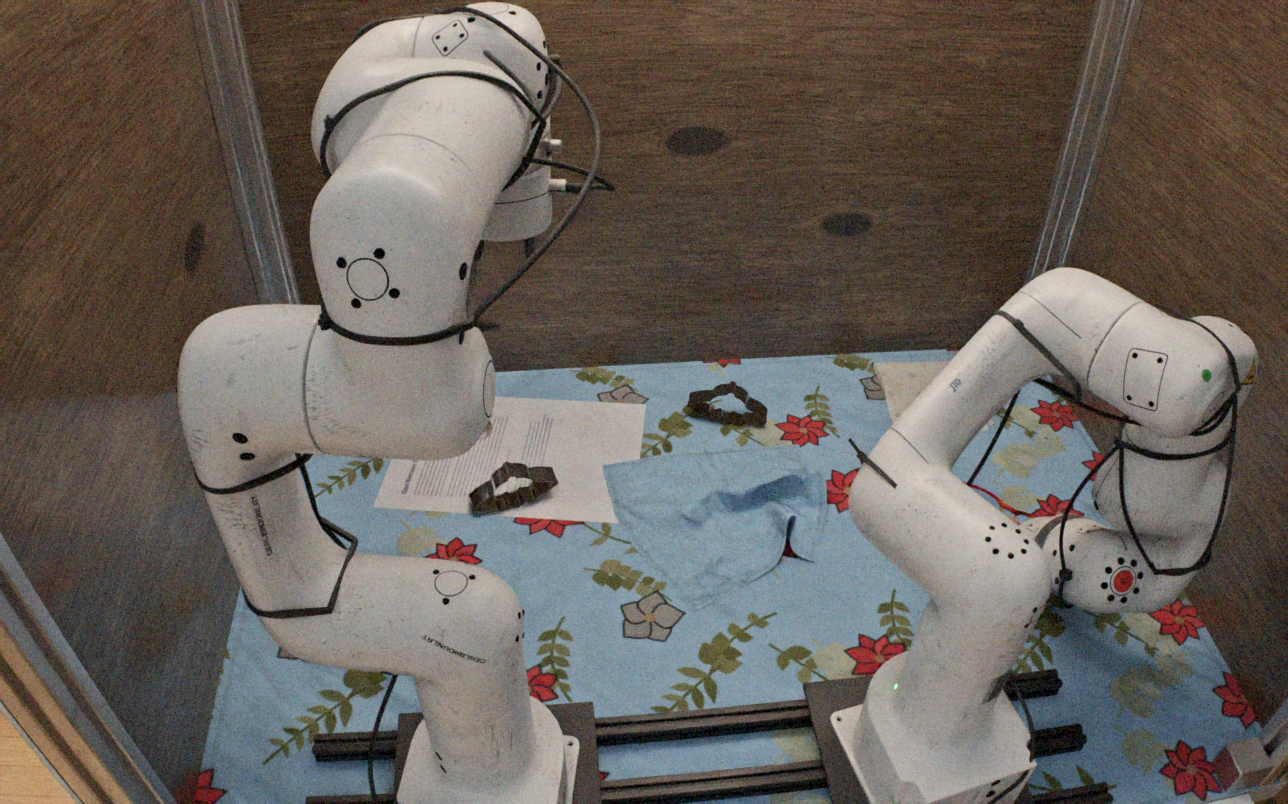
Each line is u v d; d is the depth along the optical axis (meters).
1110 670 0.924
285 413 0.473
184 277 0.881
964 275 1.256
